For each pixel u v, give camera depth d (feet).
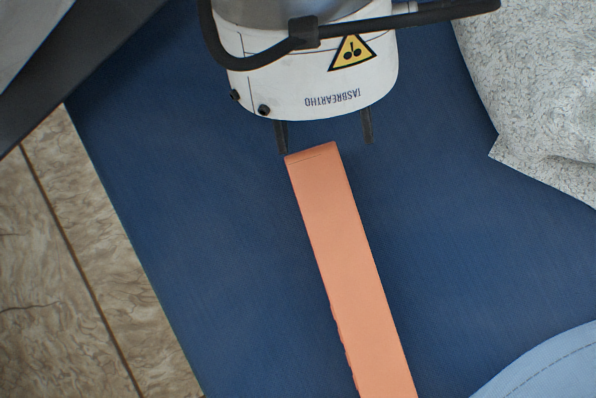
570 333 2.560
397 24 1.961
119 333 5.441
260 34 2.004
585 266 2.574
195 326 2.566
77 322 5.443
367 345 2.419
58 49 2.478
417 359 2.563
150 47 2.599
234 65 1.903
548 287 2.571
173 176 2.584
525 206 2.581
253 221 2.579
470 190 2.583
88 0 2.483
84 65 2.476
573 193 2.566
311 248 2.576
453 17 1.992
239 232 2.578
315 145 2.588
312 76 2.085
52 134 5.490
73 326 5.442
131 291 5.451
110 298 5.449
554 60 2.458
